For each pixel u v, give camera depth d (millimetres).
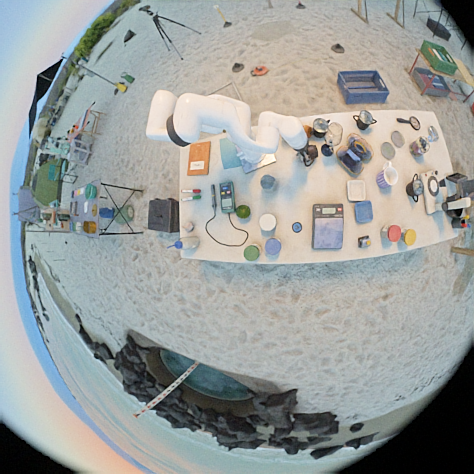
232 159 931
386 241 484
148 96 2677
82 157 3497
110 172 2946
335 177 655
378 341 676
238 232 869
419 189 349
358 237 568
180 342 1789
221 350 1506
